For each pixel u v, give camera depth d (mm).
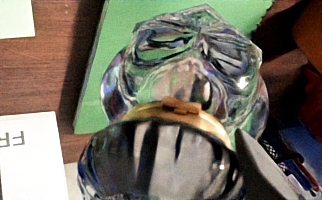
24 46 251
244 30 310
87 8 244
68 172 410
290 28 354
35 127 308
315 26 318
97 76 288
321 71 325
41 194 288
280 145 400
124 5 239
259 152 122
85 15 248
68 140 370
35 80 282
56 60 273
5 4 208
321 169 553
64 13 240
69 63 280
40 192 288
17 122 303
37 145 302
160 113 131
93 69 279
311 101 374
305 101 385
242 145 120
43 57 265
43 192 289
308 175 407
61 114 330
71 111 332
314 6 321
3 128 296
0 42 240
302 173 408
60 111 326
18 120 304
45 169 297
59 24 246
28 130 304
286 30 354
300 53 402
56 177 298
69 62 280
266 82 428
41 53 262
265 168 116
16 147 294
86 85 292
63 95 309
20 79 275
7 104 292
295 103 488
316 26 317
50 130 312
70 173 410
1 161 285
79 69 290
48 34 250
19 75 271
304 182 375
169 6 255
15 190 281
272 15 326
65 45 264
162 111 131
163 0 248
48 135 310
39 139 305
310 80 411
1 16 214
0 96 282
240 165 115
